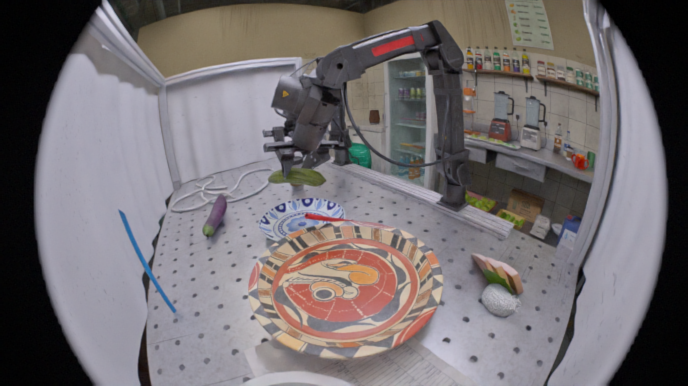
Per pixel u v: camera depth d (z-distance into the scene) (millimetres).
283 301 287
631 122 86
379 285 312
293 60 1076
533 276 316
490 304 275
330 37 2527
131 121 395
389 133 2274
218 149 1054
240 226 563
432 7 1782
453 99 428
